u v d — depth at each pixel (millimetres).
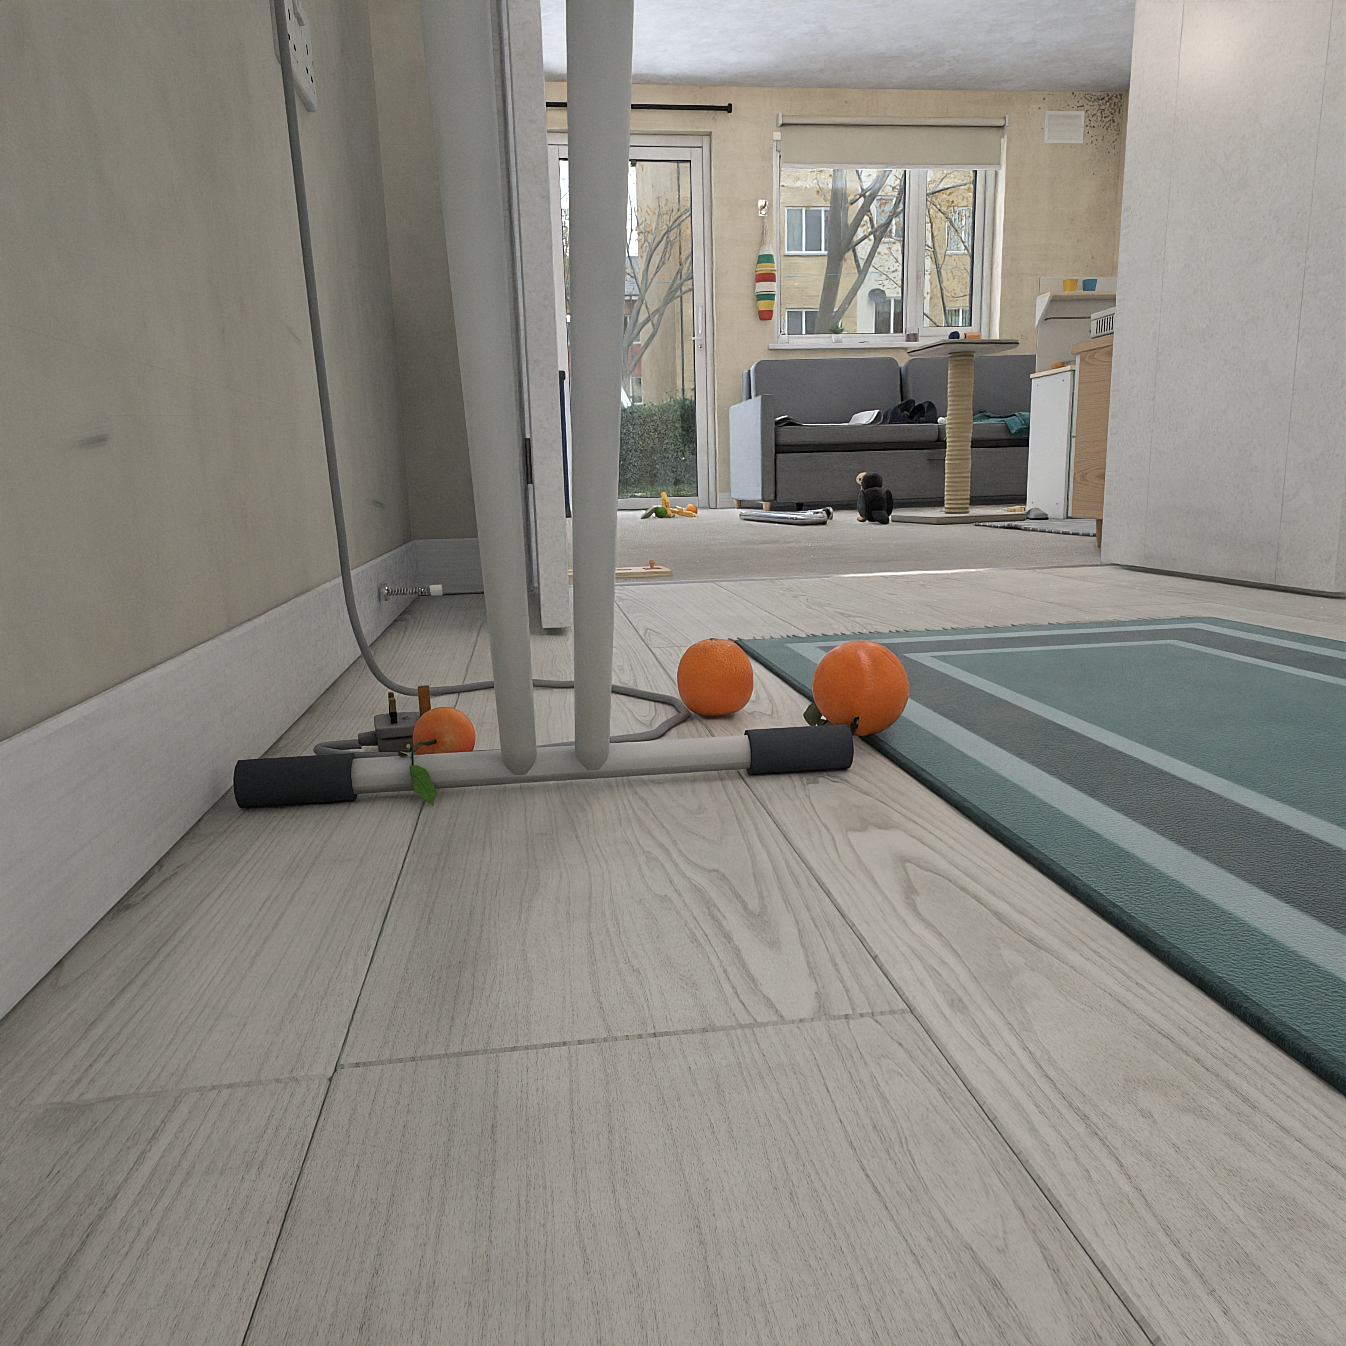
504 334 399
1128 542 1864
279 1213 272
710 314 6162
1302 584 1454
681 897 466
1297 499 1456
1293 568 1469
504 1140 298
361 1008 376
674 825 563
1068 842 506
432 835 558
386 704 896
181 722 561
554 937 429
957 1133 296
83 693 465
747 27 5133
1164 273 1727
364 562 1251
